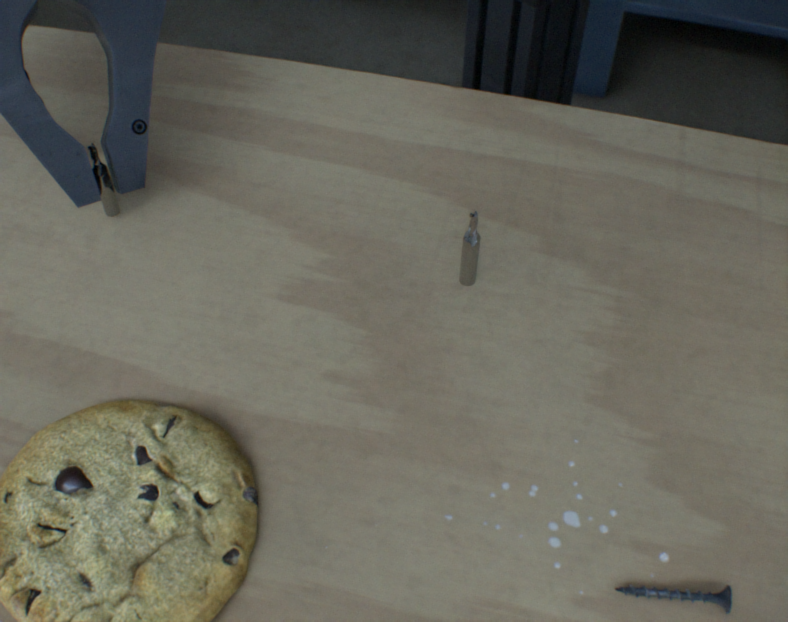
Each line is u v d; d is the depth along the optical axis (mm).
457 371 297
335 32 1867
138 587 237
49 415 287
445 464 276
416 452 278
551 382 294
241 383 295
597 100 1725
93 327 309
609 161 361
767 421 284
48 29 422
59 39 417
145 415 274
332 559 257
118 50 307
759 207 345
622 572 253
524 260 328
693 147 366
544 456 277
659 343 304
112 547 245
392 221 340
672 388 293
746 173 357
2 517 252
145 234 337
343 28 1875
